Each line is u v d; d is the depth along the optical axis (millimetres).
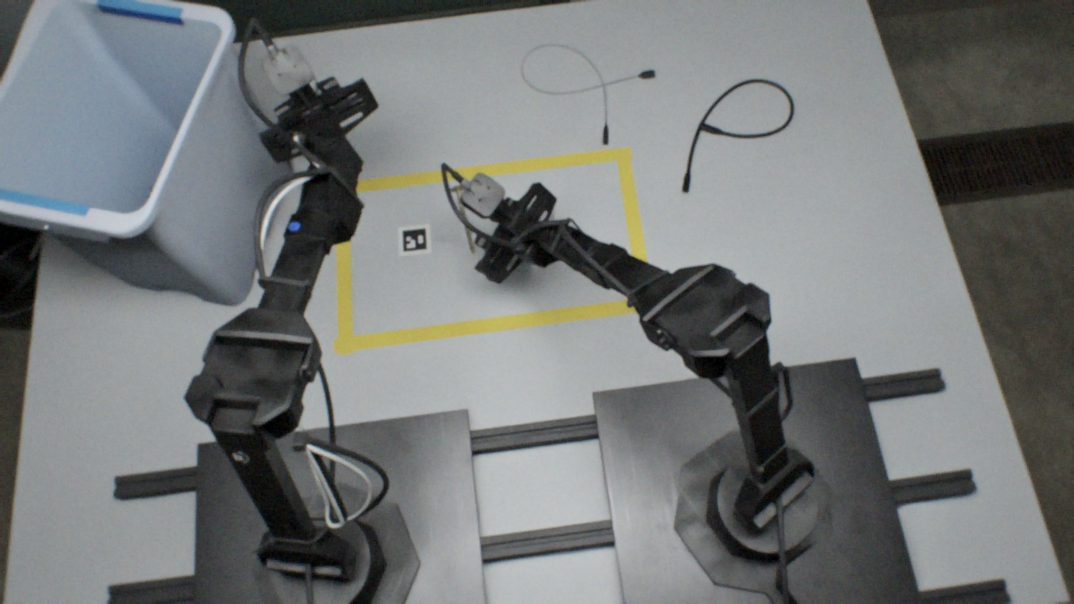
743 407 824
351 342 1241
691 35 1443
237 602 1071
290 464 1138
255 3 1816
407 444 1145
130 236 951
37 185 1086
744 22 1451
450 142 1369
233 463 780
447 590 1073
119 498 1140
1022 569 1102
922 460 1160
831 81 1402
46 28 1059
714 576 1065
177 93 1220
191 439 1190
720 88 1400
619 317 1249
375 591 1063
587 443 1178
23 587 1116
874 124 1368
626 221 1308
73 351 1244
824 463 1125
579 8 1469
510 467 1167
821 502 1097
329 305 1264
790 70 1411
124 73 1195
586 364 1222
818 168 1339
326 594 996
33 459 1183
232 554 1094
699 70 1415
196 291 1219
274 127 937
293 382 751
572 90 1404
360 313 1259
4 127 1021
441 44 1445
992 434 1172
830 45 1430
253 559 1091
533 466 1167
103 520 1149
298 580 1002
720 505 1027
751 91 1397
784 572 932
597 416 1155
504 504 1148
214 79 1030
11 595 1112
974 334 1228
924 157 2157
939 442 1169
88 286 1284
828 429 1143
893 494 1114
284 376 754
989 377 1203
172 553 1131
